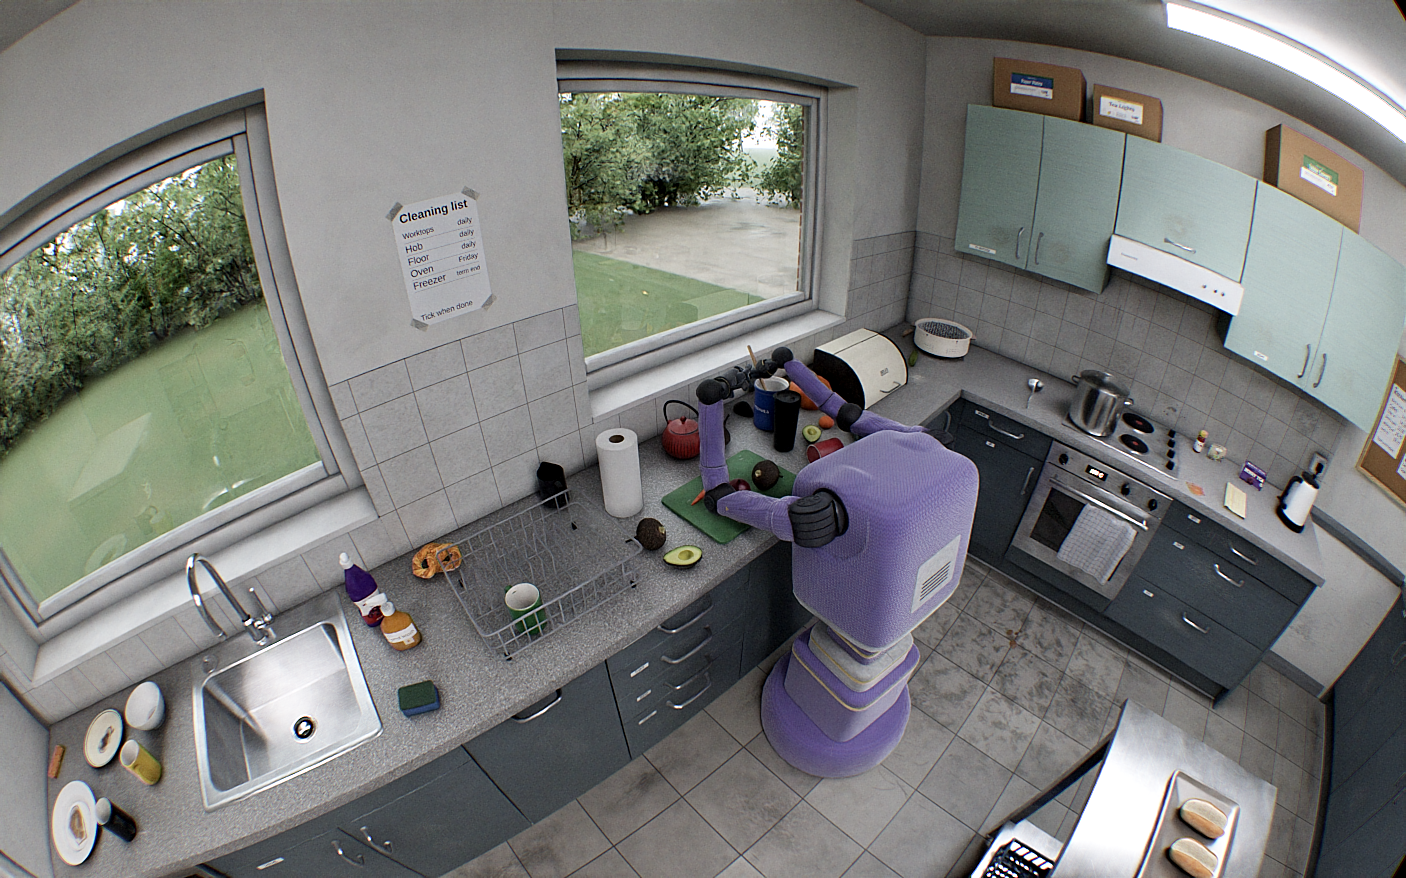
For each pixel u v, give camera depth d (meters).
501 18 0.902
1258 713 1.125
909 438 1.285
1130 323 1.755
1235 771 0.504
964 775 1.453
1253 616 1.115
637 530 1.305
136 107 0.459
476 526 1.423
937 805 1.377
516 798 1.173
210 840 0.527
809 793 1.498
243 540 1.091
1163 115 1.222
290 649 1.037
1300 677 1.080
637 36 1.133
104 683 0.696
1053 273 1.759
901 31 1.791
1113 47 1.164
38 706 0.484
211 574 0.869
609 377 1.777
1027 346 2.247
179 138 0.639
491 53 0.935
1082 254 1.620
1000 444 2.030
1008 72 1.519
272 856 0.666
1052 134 1.497
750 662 1.769
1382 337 0.504
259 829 0.596
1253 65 0.568
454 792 0.994
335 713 1.029
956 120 2.045
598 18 1.043
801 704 1.615
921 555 1.084
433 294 1.116
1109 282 1.774
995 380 2.132
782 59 1.468
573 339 1.429
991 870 0.951
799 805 1.463
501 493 1.471
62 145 0.352
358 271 0.974
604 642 1.087
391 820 0.886
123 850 0.380
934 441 1.267
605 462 1.355
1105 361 1.923
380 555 1.267
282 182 0.774
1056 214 1.642
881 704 1.466
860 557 1.099
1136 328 1.737
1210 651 1.310
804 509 1.101
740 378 1.437
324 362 0.998
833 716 1.457
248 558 1.035
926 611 1.216
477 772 1.021
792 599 1.765
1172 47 0.859
